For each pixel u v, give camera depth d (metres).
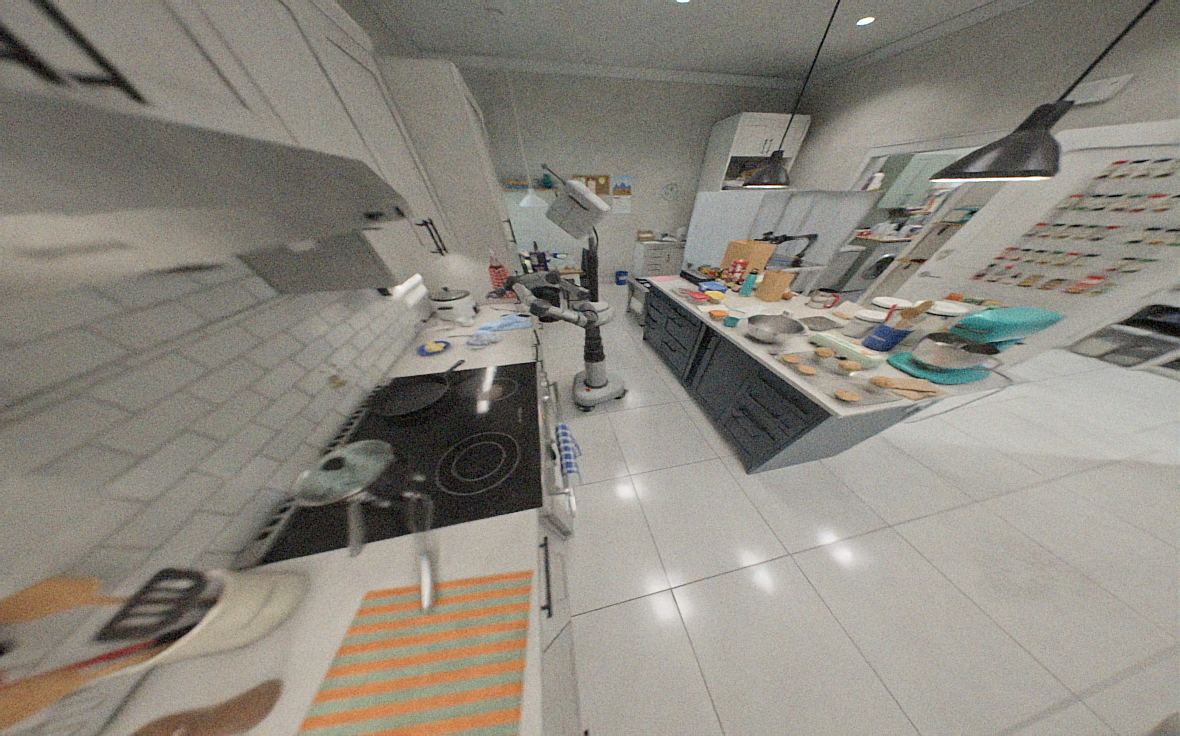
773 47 2.407
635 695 0.857
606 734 0.796
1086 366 2.421
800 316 1.577
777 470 1.544
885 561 1.162
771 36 2.236
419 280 1.108
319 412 0.785
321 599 0.489
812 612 1.023
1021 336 0.905
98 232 0.181
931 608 1.030
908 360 1.107
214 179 0.267
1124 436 1.735
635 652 0.937
